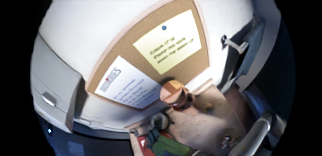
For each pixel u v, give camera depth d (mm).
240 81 699
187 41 147
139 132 421
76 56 86
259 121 71
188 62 192
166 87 167
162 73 187
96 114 244
